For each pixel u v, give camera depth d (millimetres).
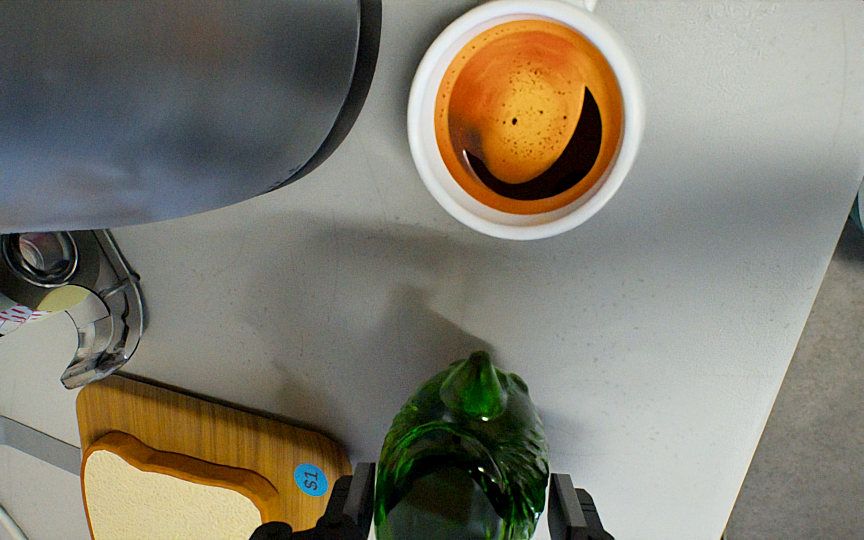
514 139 203
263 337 320
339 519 214
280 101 204
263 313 315
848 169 215
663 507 278
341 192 279
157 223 317
